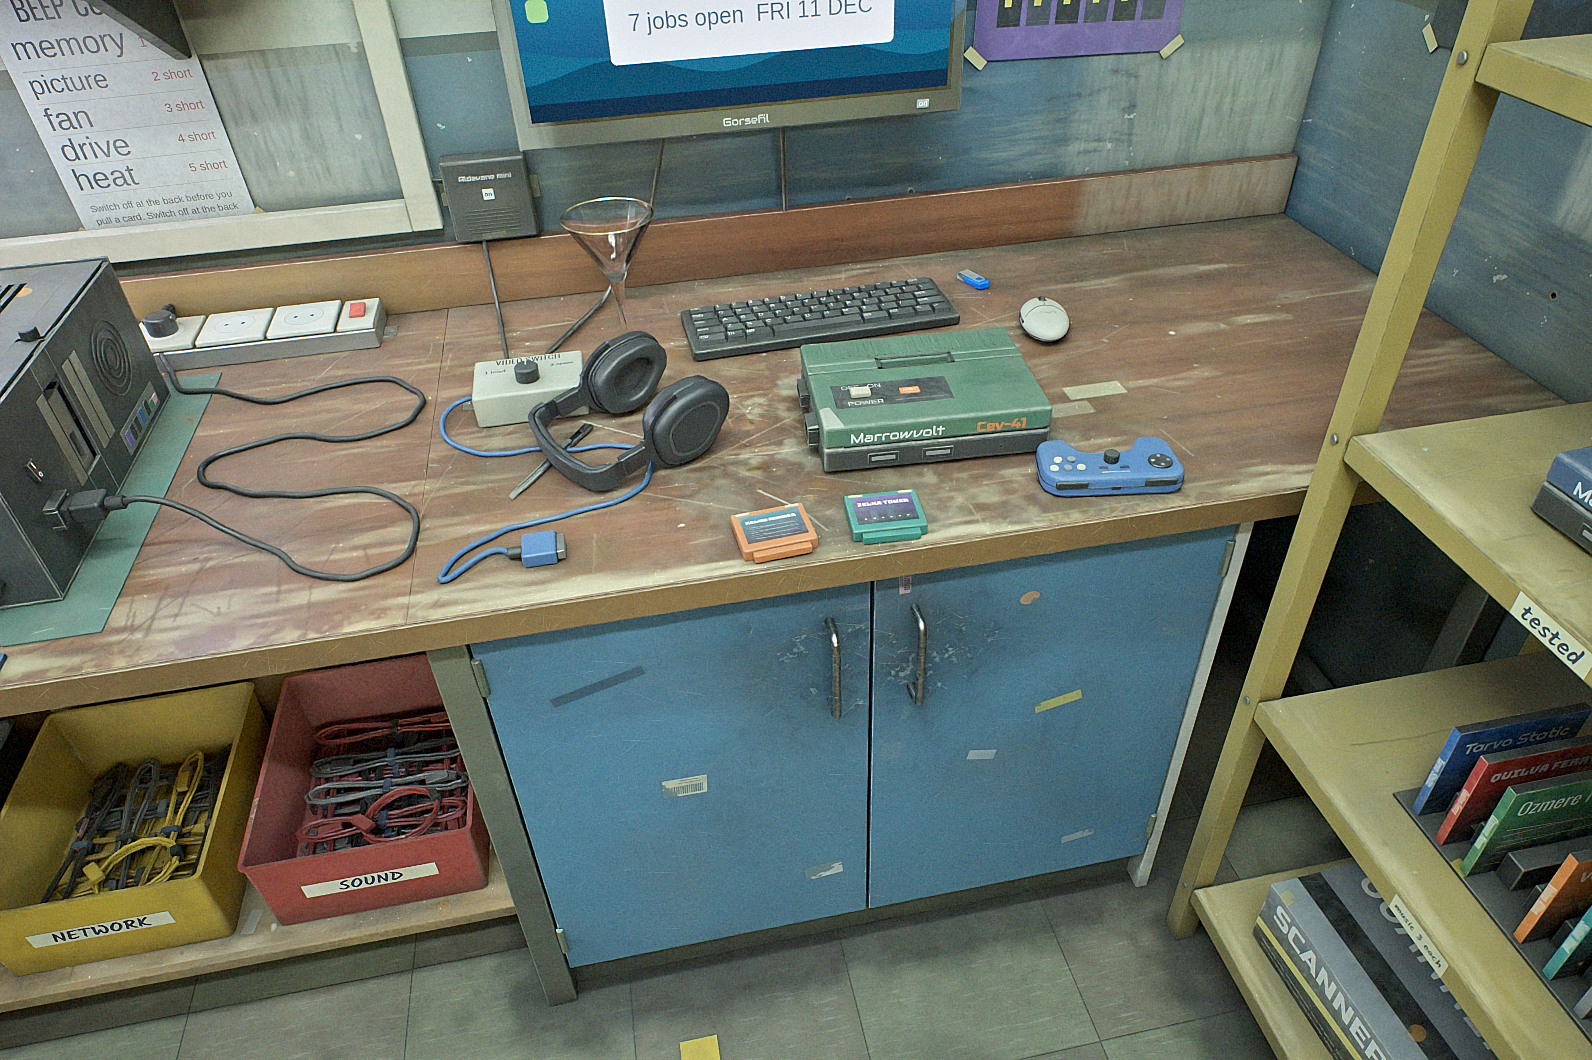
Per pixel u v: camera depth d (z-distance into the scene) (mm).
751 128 1277
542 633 1057
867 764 1285
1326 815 1108
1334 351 1328
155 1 1181
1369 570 1608
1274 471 1130
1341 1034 1227
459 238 1430
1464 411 1210
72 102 1276
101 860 1501
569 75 1200
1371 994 1200
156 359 1367
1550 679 1219
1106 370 1309
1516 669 1233
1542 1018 913
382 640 985
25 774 1455
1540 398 1227
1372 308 929
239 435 1253
